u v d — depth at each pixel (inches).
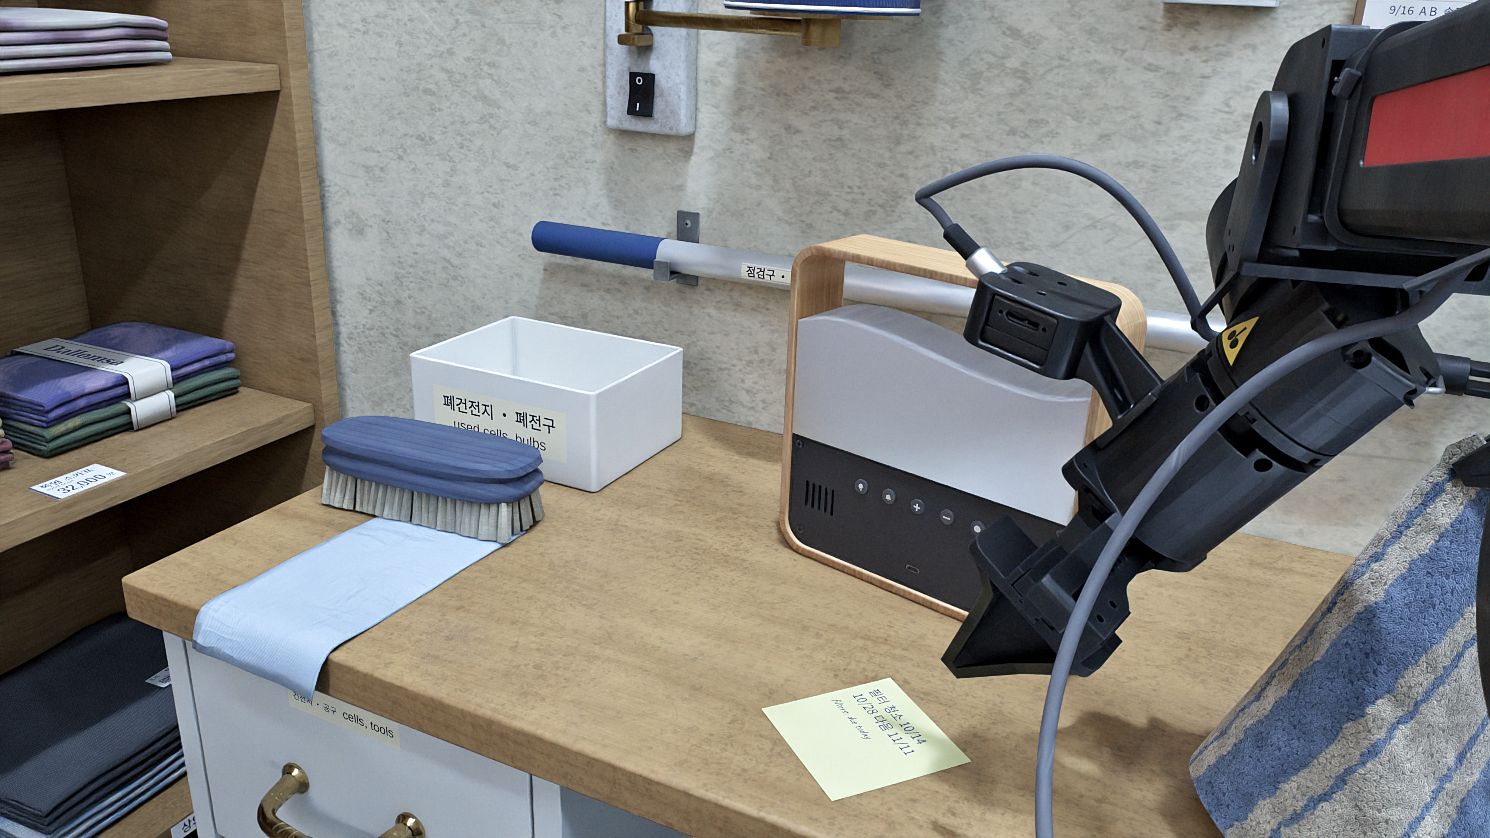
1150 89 28.87
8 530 34.28
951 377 24.78
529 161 38.06
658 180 36.07
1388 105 10.51
